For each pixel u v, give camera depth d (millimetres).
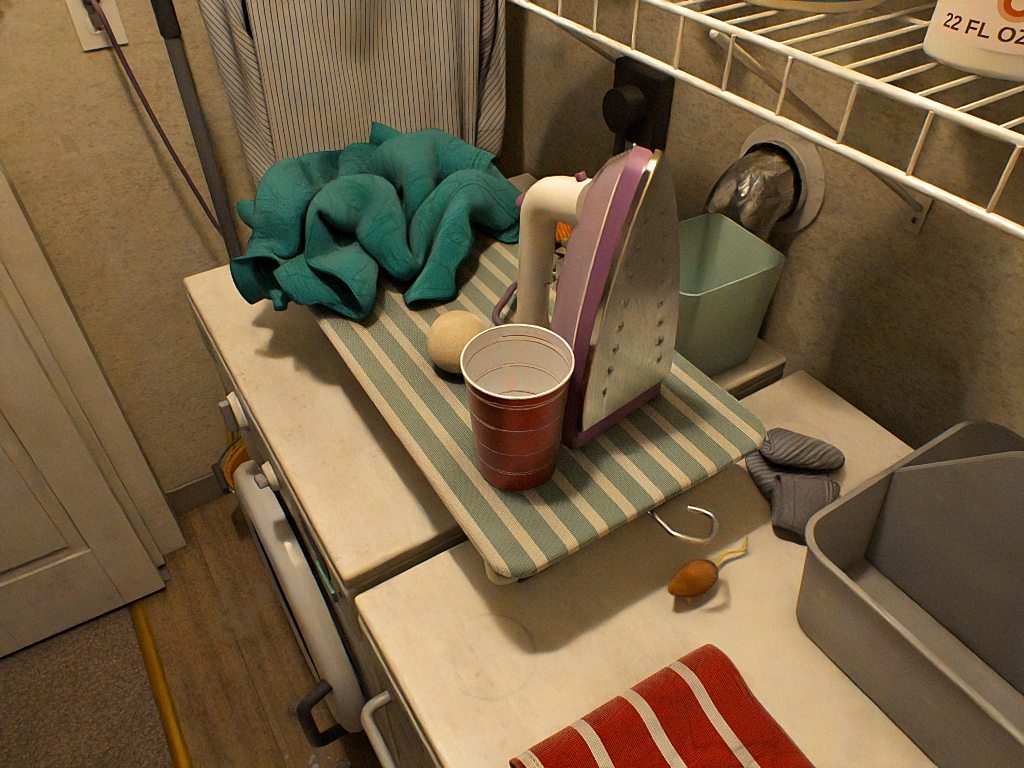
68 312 1301
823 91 915
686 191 1189
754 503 774
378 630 673
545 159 1507
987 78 750
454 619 680
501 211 913
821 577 602
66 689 1510
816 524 613
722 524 755
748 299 841
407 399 725
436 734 605
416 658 653
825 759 587
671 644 660
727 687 616
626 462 662
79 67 1195
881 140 873
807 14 895
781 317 1114
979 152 783
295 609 976
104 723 1459
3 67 1142
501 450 601
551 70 1378
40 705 1486
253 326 1002
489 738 602
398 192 947
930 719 560
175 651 1570
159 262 1453
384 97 1264
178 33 1043
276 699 1492
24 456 1313
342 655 984
